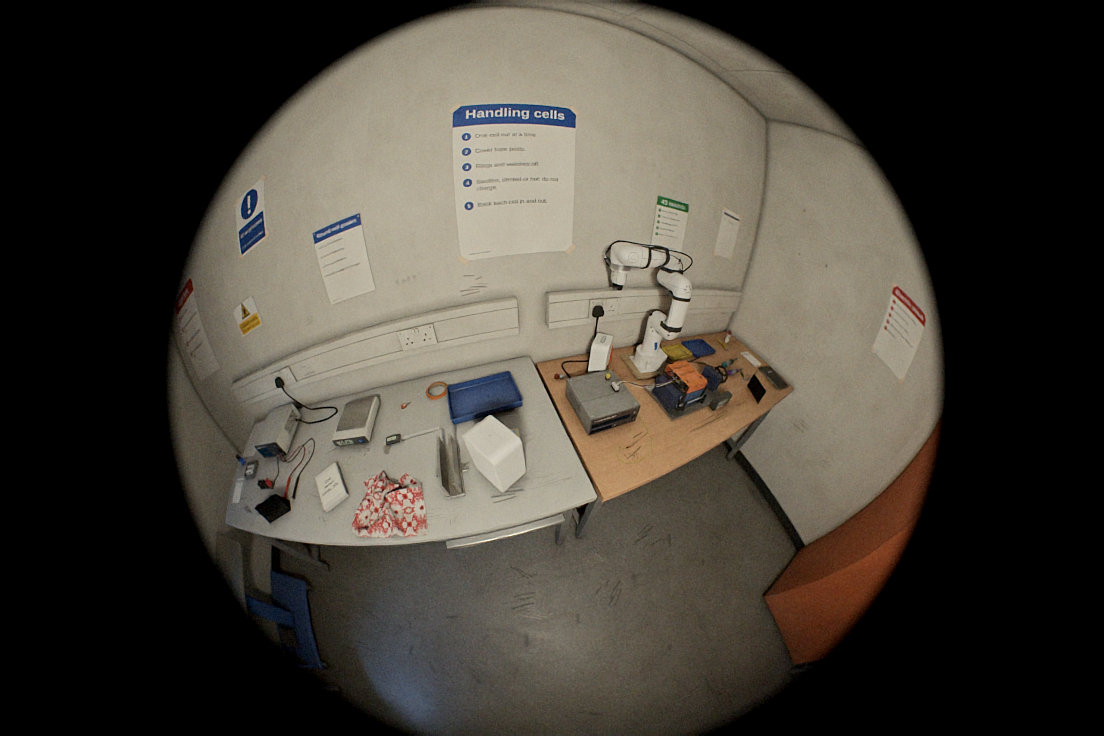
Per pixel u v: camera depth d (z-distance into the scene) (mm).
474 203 639
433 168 506
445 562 1081
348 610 617
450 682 452
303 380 687
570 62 307
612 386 896
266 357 557
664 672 517
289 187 258
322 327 658
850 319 593
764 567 897
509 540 1241
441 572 1026
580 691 485
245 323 408
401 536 482
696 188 789
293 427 650
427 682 404
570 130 538
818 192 464
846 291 572
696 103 447
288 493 452
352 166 366
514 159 574
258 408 631
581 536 1244
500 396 906
